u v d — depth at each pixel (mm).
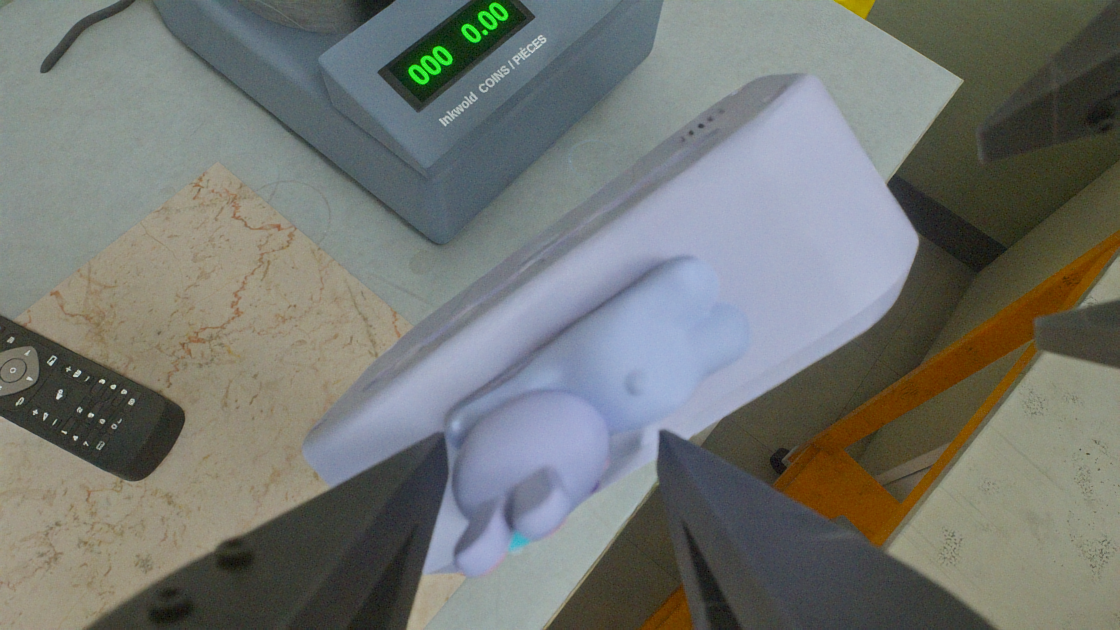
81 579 384
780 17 599
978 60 1223
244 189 492
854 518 1092
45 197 479
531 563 406
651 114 546
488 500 110
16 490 400
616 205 151
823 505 1097
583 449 110
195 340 444
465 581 400
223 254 470
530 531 97
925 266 1548
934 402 1178
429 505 120
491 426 114
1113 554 425
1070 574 418
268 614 72
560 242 154
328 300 462
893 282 126
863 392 1416
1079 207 1193
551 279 129
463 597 396
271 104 487
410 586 111
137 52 536
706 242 124
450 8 411
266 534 88
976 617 68
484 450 112
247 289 461
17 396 400
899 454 1153
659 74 563
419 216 450
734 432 1363
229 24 438
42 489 401
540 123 468
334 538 88
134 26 546
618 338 111
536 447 108
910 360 1452
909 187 1515
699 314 115
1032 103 115
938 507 429
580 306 129
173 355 439
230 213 483
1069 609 410
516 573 404
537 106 448
